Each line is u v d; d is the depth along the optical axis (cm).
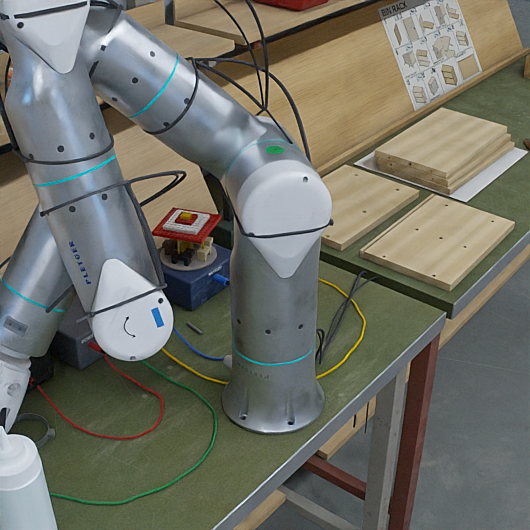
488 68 260.0
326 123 204.4
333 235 174.1
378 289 161.2
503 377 273.9
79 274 101.2
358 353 145.6
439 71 240.2
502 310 304.2
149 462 124.6
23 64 91.3
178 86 105.2
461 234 174.8
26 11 87.3
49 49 89.8
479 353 284.1
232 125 110.8
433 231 175.7
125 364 143.0
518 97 242.6
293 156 110.4
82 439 128.3
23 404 134.5
